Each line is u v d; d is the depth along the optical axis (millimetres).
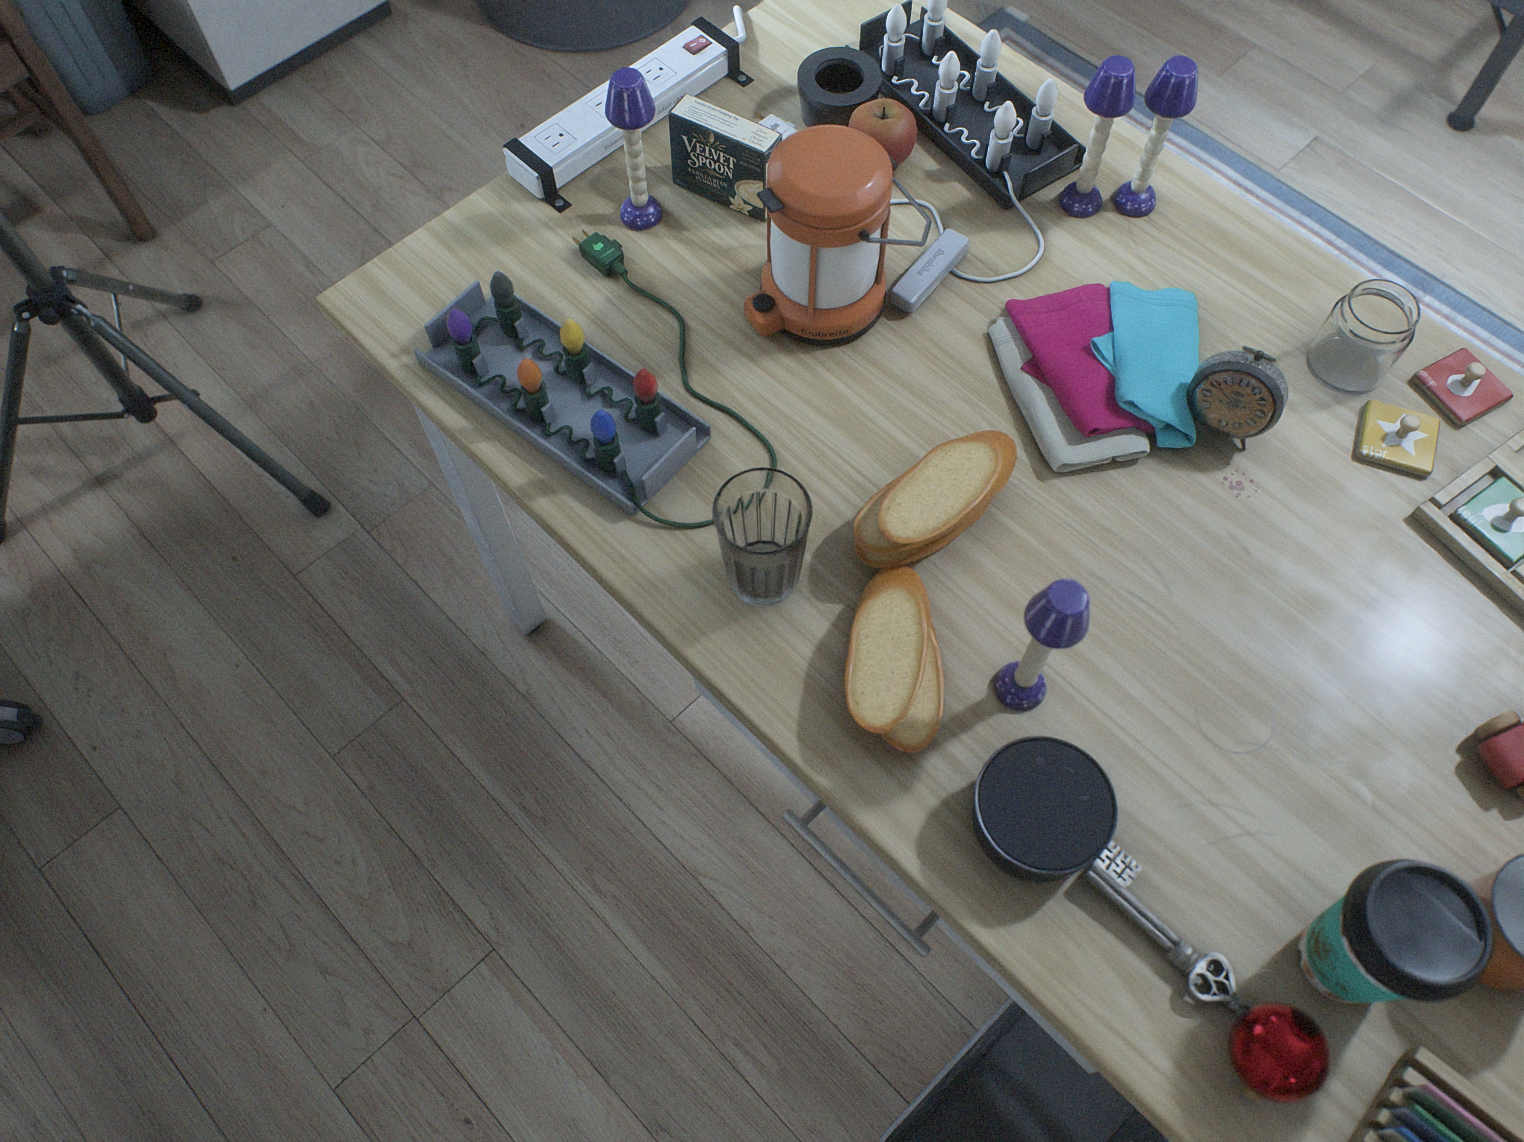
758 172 1155
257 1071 1544
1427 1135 802
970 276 1171
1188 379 1078
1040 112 1205
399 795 1709
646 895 1641
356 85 2363
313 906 1638
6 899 1646
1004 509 1057
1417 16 2428
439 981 1592
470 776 1721
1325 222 2174
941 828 928
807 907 1632
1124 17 2433
